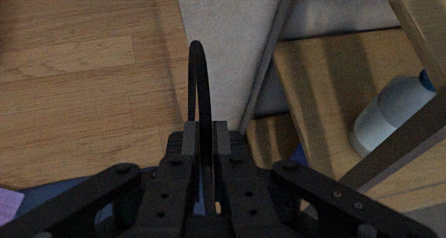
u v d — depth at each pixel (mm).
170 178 131
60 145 395
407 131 486
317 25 943
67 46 450
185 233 106
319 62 931
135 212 136
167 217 103
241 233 93
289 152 1279
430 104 438
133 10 484
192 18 815
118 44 459
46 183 376
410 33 459
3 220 350
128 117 417
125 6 486
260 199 111
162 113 424
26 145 391
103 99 424
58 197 120
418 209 1364
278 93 1222
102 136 404
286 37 958
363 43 974
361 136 786
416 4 459
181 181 120
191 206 146
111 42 459
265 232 94
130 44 460
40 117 406
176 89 439
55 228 108
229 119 1309
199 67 181
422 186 816
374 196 792
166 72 448
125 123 414
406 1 460
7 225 106
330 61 936
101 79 435
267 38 943
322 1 864
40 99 416
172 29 477
